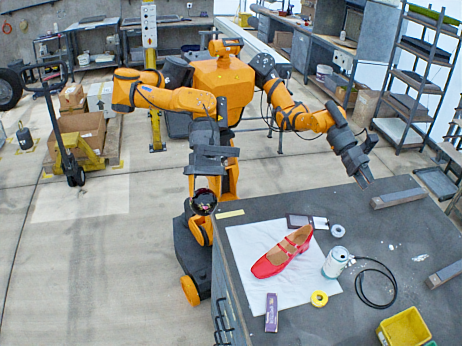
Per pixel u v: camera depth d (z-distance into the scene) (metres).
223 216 1.110
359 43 3.160
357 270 0.926
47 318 1.562
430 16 2.268
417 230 1.066
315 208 1.160
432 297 0.816
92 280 1.831
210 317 1.693
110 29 4.842
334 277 0.875
